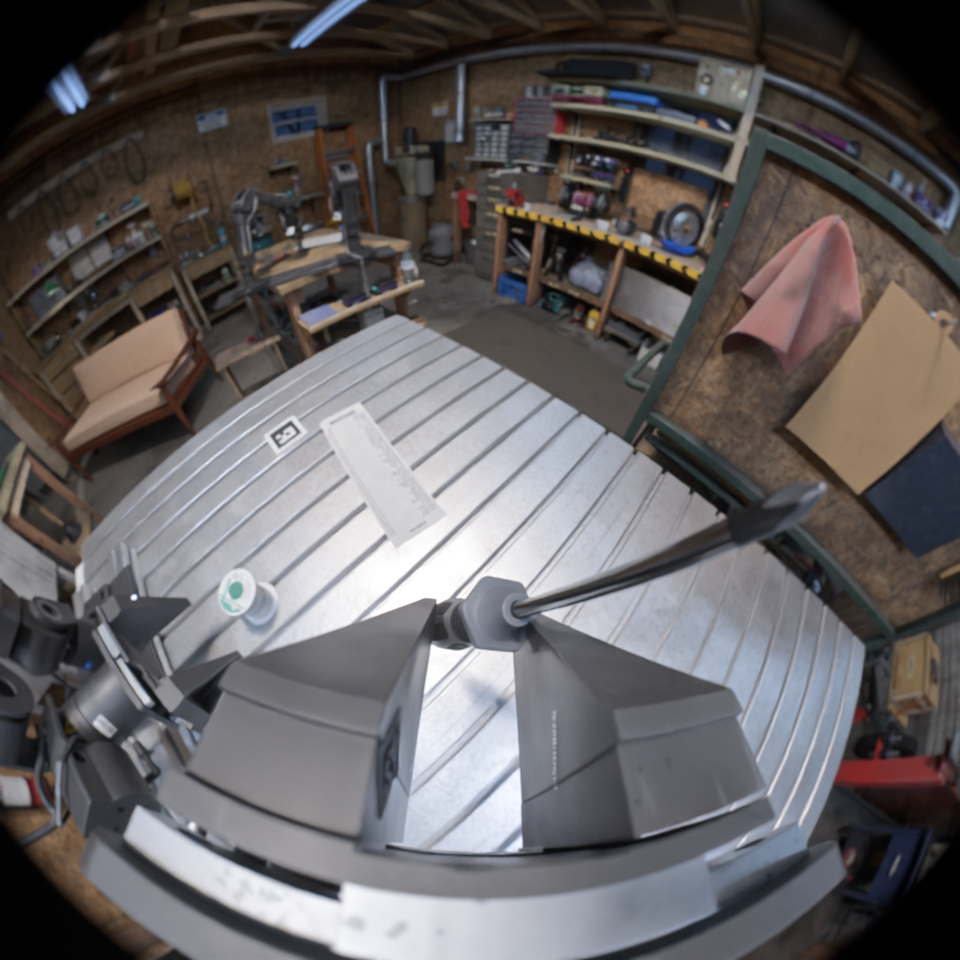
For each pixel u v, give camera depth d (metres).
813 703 0.239
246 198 0.755
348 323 1.851
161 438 1.579
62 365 1.105
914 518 0.223
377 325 0.663
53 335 1.052
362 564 0.358
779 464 0.458
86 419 1.102
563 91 1.231
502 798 0.221
